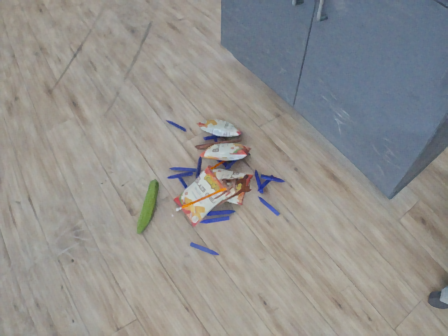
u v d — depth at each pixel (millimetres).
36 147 1198
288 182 1130
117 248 986
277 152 1200
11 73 1456
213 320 876
